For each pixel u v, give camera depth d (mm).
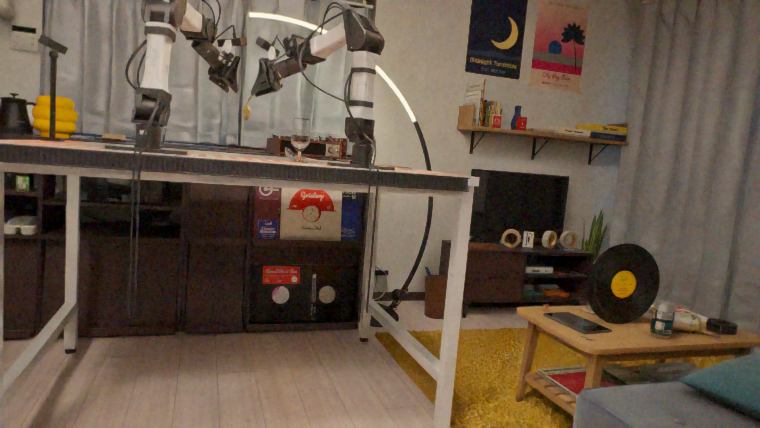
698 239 3069
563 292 3378
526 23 3415
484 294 3122
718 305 2943
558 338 1845
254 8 2900
